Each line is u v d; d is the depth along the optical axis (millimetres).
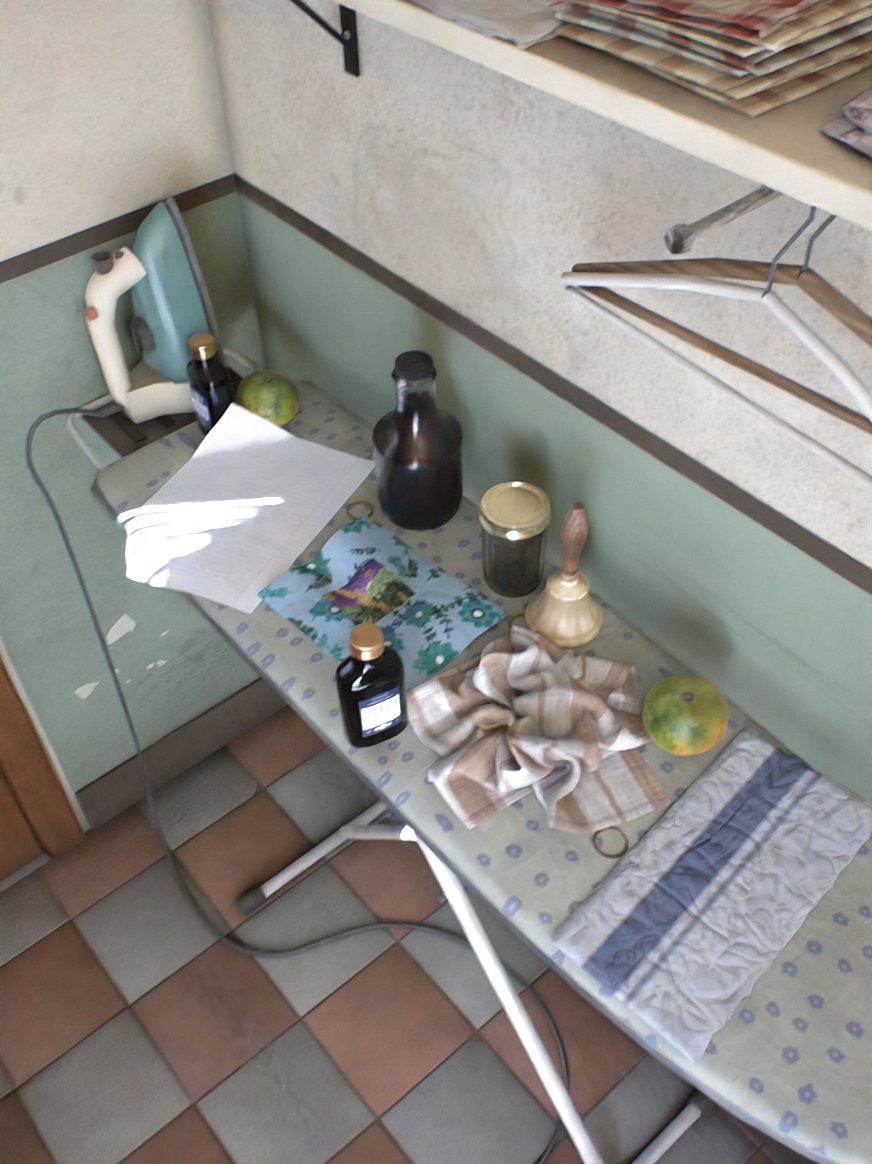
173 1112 1686
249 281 1597
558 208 1027
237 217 1524
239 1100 1696
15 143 1272
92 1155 1646
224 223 1515
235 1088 1708
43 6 1211
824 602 1006
